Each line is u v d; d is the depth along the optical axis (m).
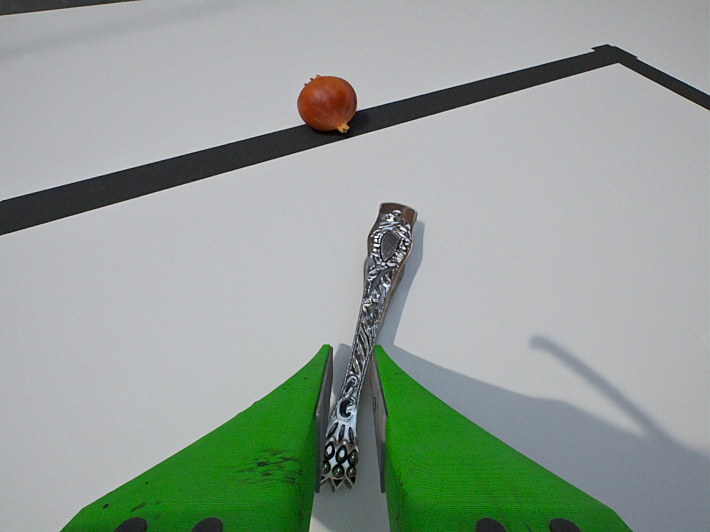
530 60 0.377
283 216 0.222
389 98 0.313
